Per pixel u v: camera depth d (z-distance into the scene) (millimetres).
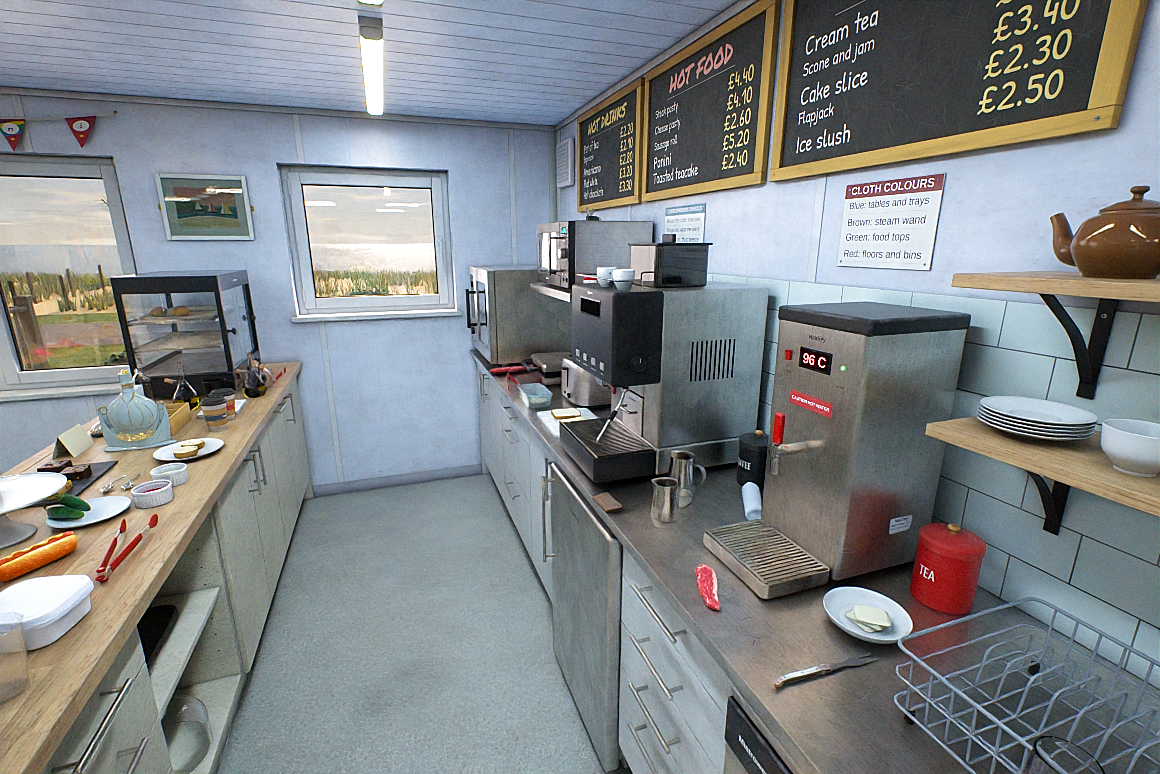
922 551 1061
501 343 2990
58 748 872
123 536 1323
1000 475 1066
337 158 3098
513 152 3408
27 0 1661
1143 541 867
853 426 1034
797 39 1455
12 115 2603
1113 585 909
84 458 1804
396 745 1774
